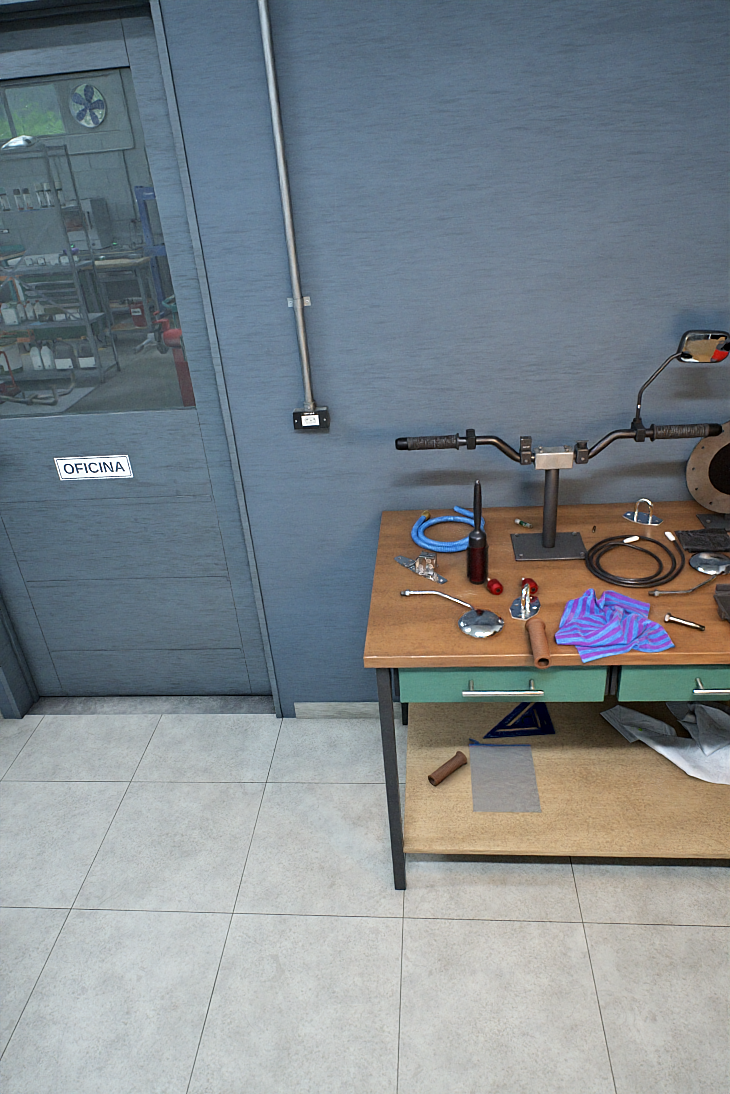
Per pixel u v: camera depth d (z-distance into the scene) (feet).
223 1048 5.336
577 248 5.757
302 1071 5.160
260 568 7.461
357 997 5.581
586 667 5.019
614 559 5.889
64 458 7.442
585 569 5.791
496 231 5.746
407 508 6.991
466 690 5.062
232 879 6.586
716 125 5.284
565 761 6.812
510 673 5.098
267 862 6.715
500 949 5.822
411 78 5.298
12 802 7.613
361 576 7.407
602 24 5.053
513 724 7.275
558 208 5.631
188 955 5.985
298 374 6.439
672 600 5.321
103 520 7.775
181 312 6.630
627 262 5.777
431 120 5.416
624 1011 5.340
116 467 7.443
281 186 5.628
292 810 7.225
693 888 6.151
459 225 5.747
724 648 4.793
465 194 5.637
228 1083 5.131
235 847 6.890
